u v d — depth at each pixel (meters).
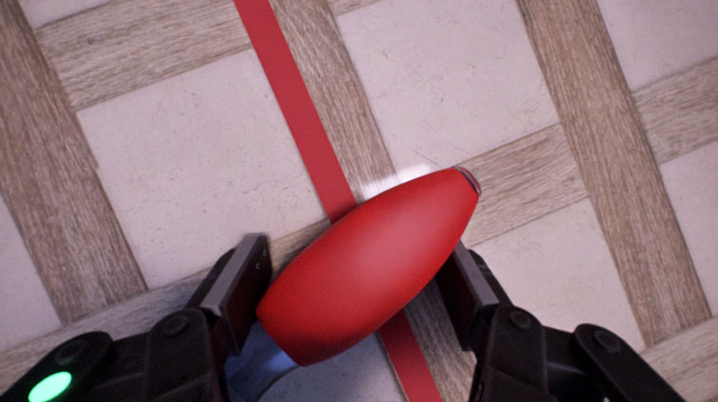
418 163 0.121
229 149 0.116
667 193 0.129
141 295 0.115
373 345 0.121
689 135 0.130
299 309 0.087
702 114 0.130
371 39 0.119
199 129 0.115
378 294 0.087
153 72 0.114
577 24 0.125
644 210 0.129
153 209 0.114
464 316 0.084
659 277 0.130
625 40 0.127
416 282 0.090
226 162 0.116
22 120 0.111
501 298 0.083
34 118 0.111
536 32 0.124
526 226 0.125
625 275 0.129
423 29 0.121
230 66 0.116
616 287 0.128
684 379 0.131
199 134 0.115
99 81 0.112
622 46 0.127
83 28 0.112
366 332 0.090
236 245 0.117
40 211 0.112
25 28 0.110
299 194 0.118
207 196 0.116
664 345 0.131
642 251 0.129
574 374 0.064
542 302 0.126
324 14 0.118
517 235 0.125
